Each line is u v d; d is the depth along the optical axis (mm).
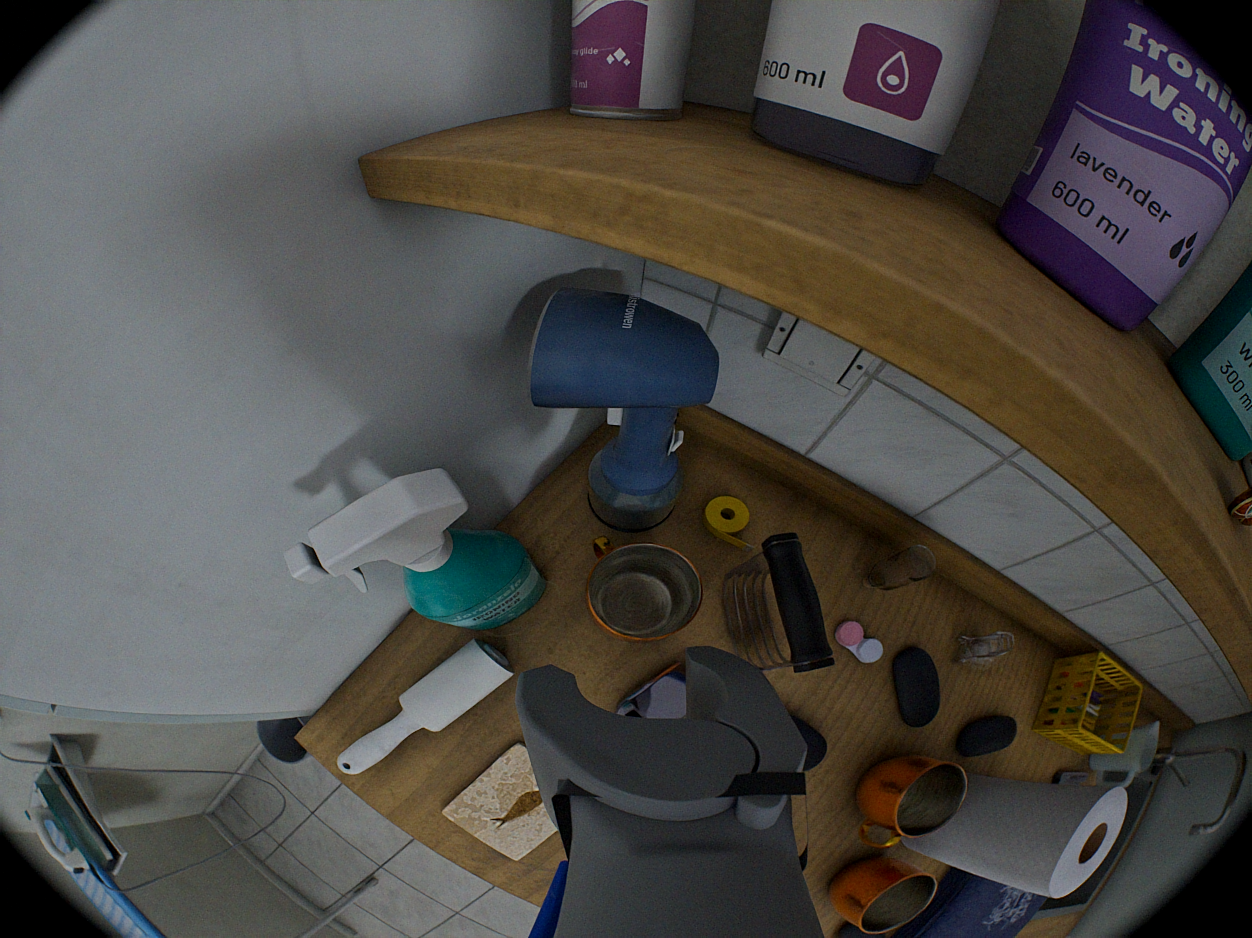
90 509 80
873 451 372
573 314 221
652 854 63
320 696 305
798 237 65
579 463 491
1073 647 327
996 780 211
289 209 101
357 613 301
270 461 163
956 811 195
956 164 141
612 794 83
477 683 312
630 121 123
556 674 164
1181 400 61
